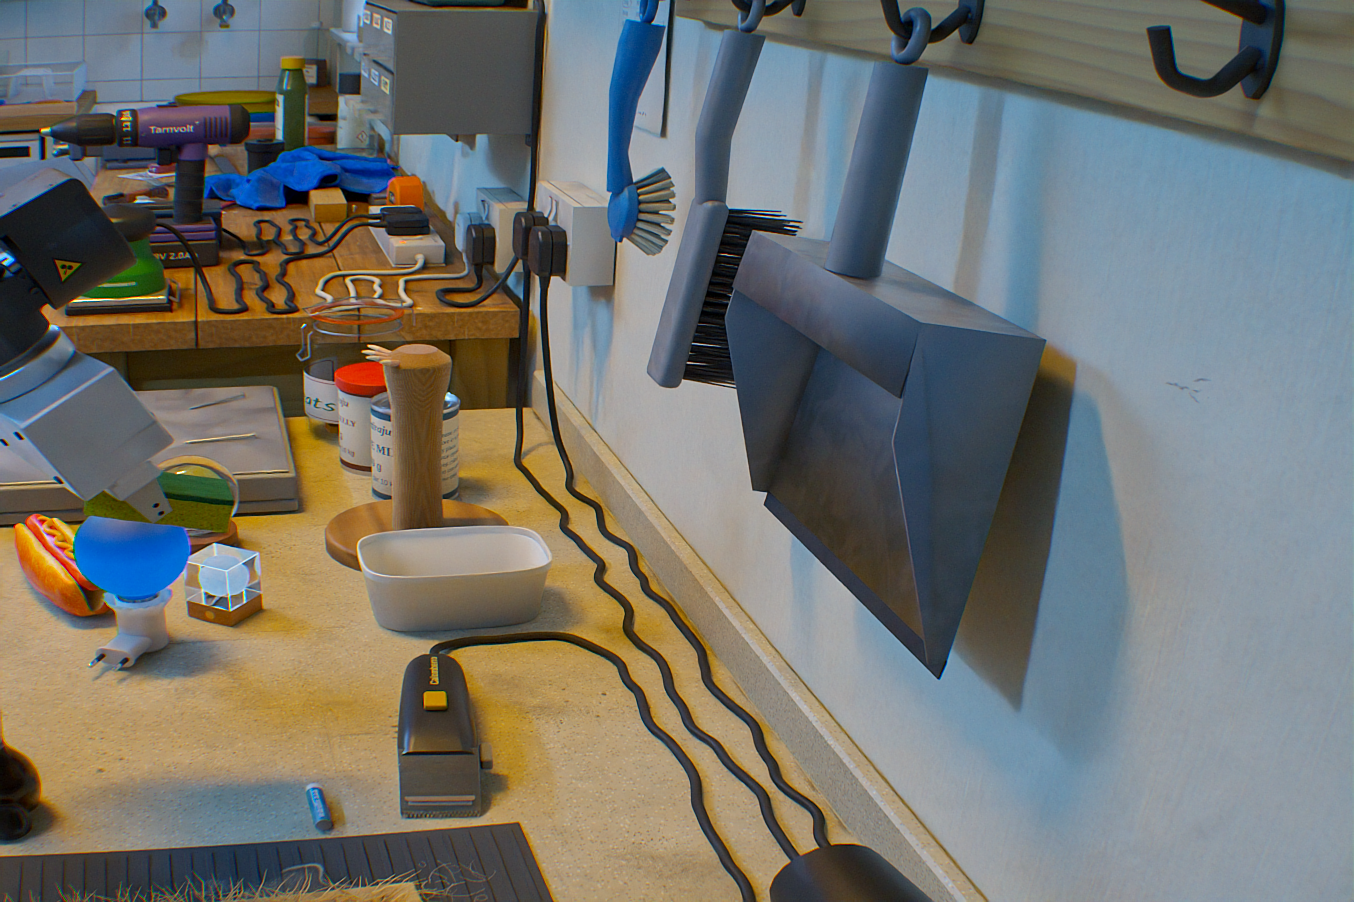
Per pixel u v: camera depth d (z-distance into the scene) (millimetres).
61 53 3767
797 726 961
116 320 1530
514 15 1548
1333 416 499
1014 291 702
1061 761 687
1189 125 559
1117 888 642
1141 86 552
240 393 1514
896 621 732
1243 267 538
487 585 1109
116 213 1527
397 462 1230
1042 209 669
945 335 626
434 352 1195
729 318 822
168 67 3874
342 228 2040
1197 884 583
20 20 3690
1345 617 496
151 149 2533
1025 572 712
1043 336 680
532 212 1430
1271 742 537
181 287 1679
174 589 1159
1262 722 542
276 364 1643
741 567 1095
